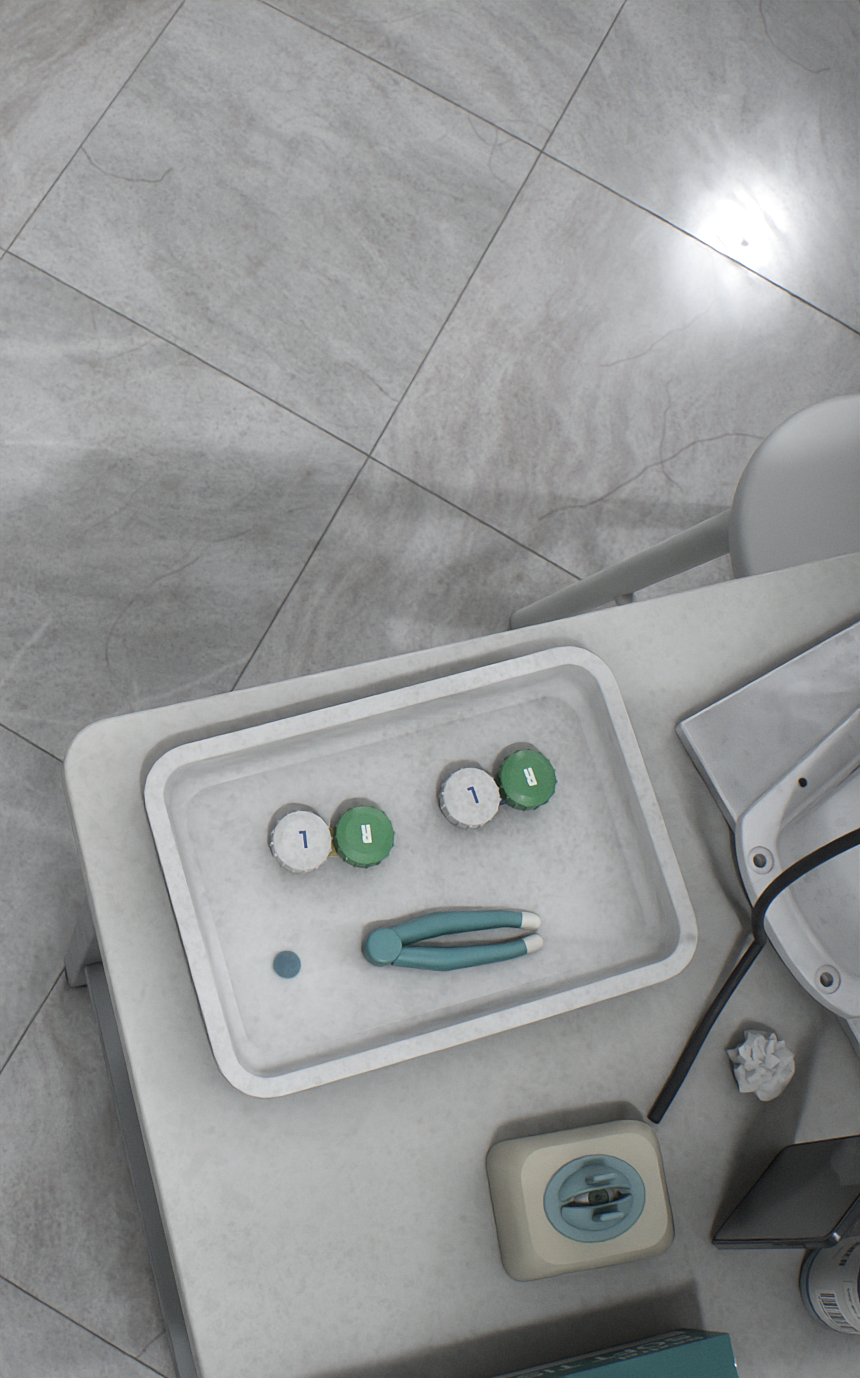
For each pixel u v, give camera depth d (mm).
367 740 1111
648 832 1076
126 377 2034
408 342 2056
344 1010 1057
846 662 1123
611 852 1090
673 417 2031
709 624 1145
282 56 2182
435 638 1939
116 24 2194
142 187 2116
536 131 2155
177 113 2152
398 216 2110
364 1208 1022
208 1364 992
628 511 1992
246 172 2126
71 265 2080
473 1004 1057
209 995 1040
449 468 2005
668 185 2135
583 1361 959
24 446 2005
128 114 2150
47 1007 1804
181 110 2153
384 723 1110
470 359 2050
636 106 2172
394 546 1973
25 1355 1690
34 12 2198
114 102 2155
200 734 1116
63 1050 1790
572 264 2095
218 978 1058
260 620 1943
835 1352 993
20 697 1911
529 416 2028
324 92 2166
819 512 1511
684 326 2071
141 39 2187
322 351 2050
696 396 2041
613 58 2195
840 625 1146
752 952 1048
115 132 2141
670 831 1099
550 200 2123
